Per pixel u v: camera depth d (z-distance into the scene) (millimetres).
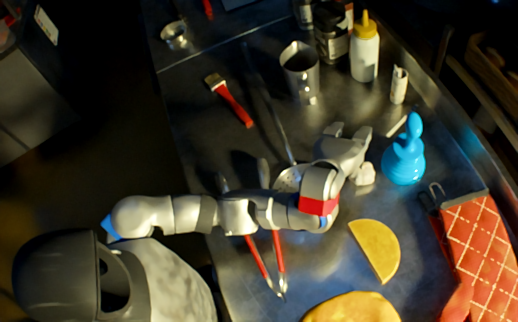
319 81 900
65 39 2178
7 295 1773
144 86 2327
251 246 706
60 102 1916
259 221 571
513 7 893
